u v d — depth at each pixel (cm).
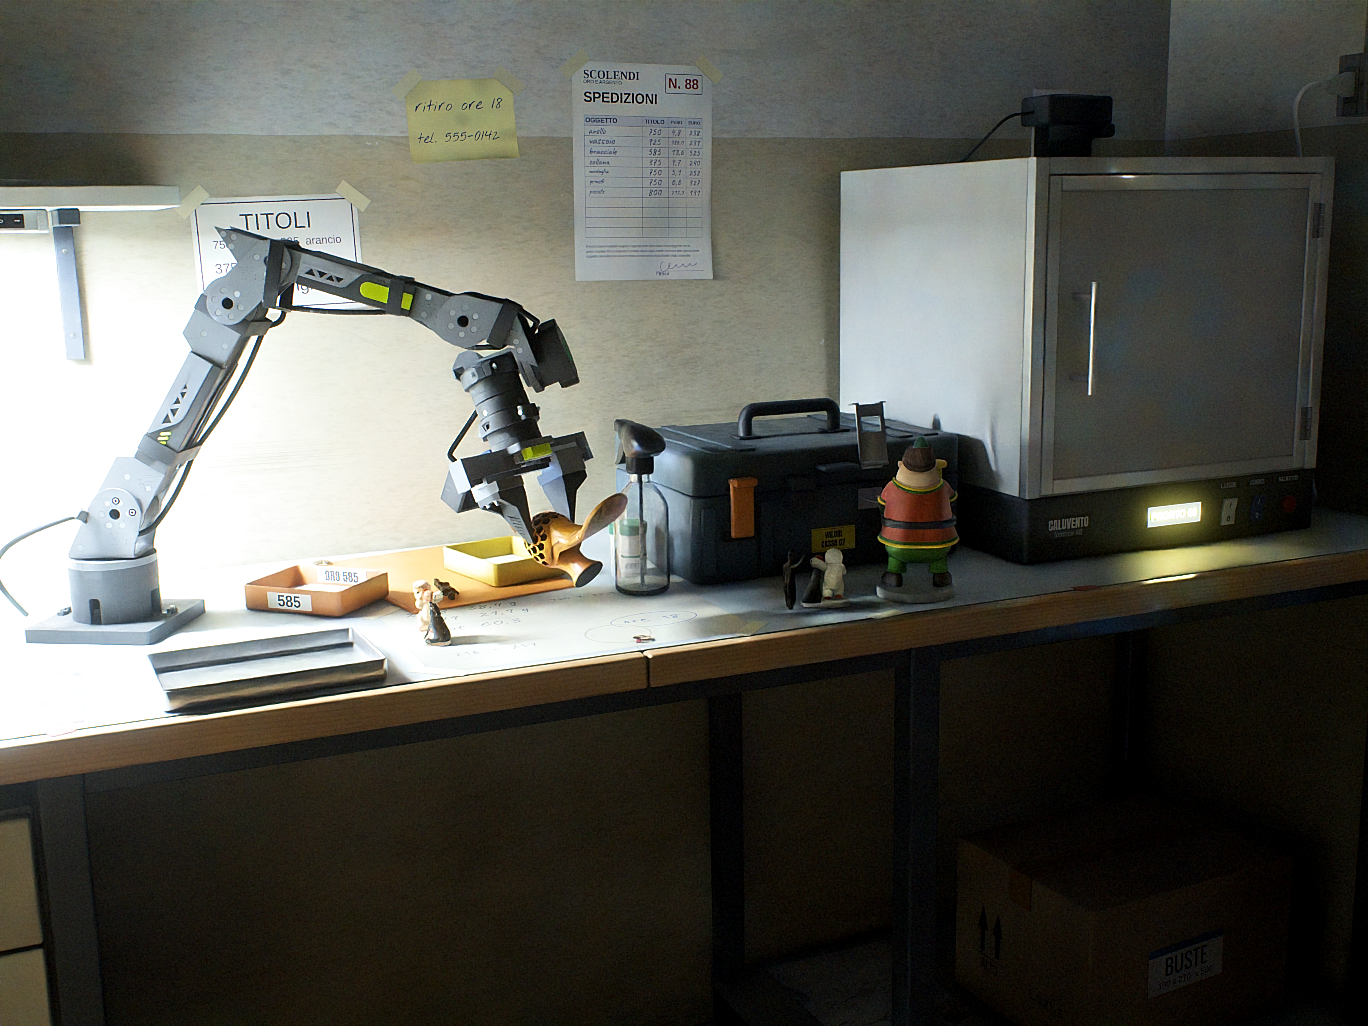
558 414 212.3
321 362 197.7
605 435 215.7
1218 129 235.7
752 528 180.1
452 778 215.2
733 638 158.5
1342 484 220.0
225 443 194.5
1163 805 237.4
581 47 204.6
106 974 200.0
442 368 204.4
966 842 225.4
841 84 221.4
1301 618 229.6
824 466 182.6
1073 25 235.9
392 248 198.9
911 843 176.2
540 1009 227.4
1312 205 196.8
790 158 220.1
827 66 219.9
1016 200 182.3
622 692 158.0
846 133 223.1
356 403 200.5
